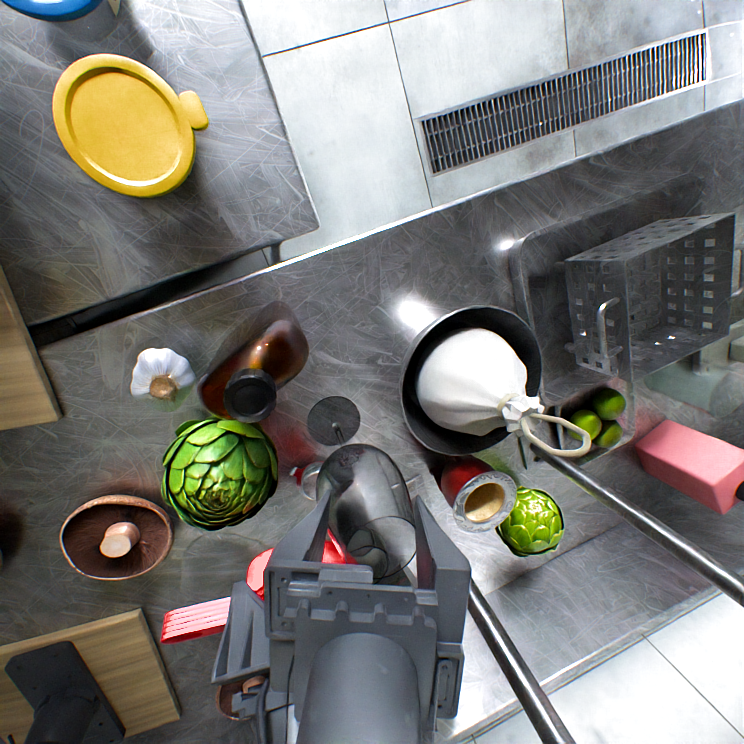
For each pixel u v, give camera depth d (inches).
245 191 14.57
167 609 19.39
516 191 17.50
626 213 19.37
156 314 15.05
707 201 20.62
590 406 22.91
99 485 16.53
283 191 14.92
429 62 44.36
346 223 47.40
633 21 49.28
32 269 13.55
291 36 40.13
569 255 19.23
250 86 13.60
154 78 10.93
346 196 46.43
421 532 9.70
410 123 45.82
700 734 17.59
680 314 19.36
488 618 13.94
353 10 40.88
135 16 12.26
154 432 16.47
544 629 22.75
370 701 6.12
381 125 45.03
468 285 18.33
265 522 19.38
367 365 18.21
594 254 16.88
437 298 18.10
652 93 53.55
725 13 52.29
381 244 16.59
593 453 24.02
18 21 11.53
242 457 13.10
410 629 7.28
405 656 7.27
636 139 18.35
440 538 9.00
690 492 22.96
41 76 12.10
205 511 13.68
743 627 20.76
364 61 42.58
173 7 12.43
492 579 25.54
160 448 16.76
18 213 12.98
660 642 21.36
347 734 5.66
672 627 21.81
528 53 47.01
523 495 21.16
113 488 16.74
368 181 46.57
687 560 13.85
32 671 17.42
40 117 12.39
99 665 18.73
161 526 16.97
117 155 11.30
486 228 17.66
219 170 14.14
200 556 18.96
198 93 13.28
